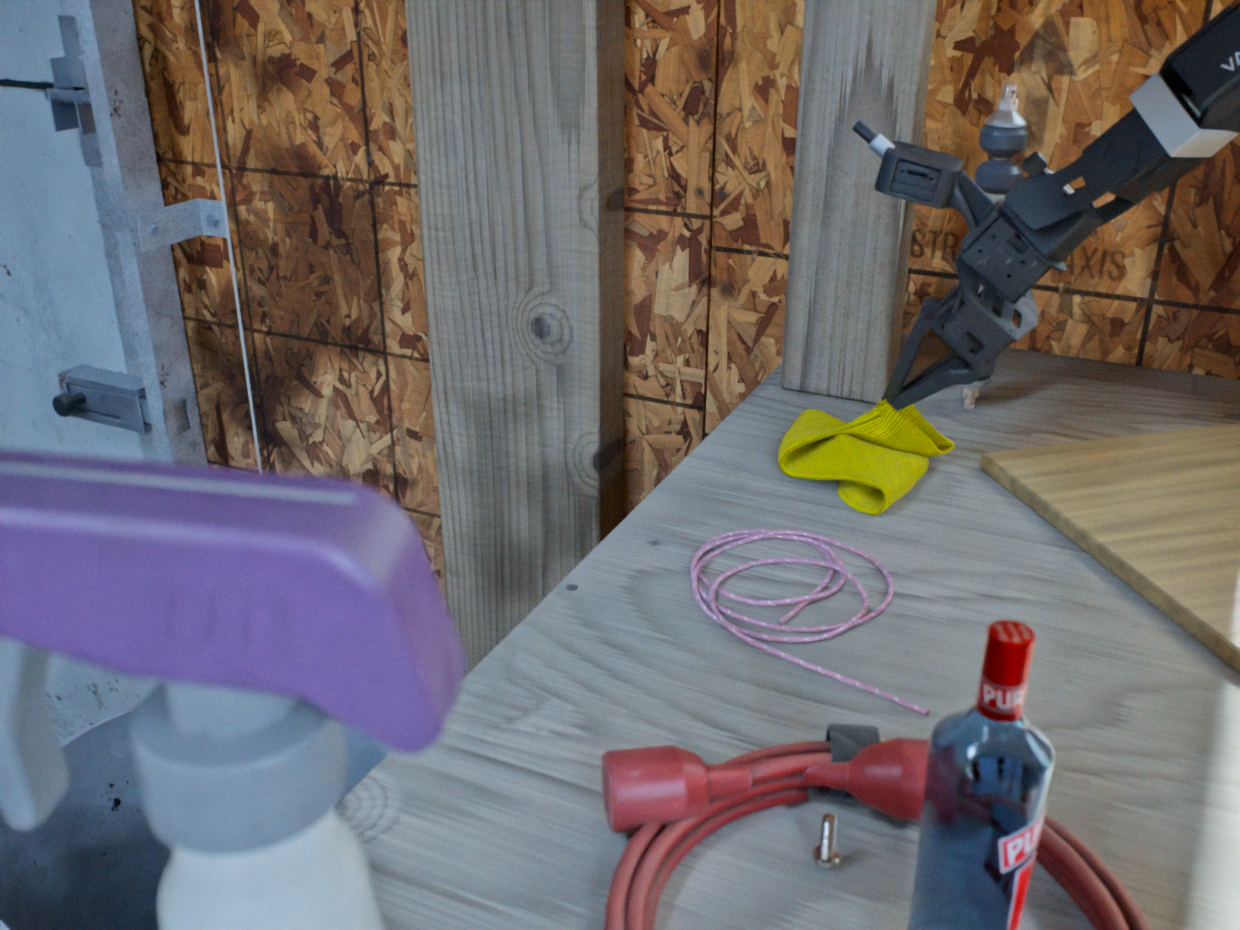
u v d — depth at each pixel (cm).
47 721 22.0
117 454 161.6
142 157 136.1
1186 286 101.2
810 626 66.4
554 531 133.1
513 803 53.2
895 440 82.3
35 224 151.2
